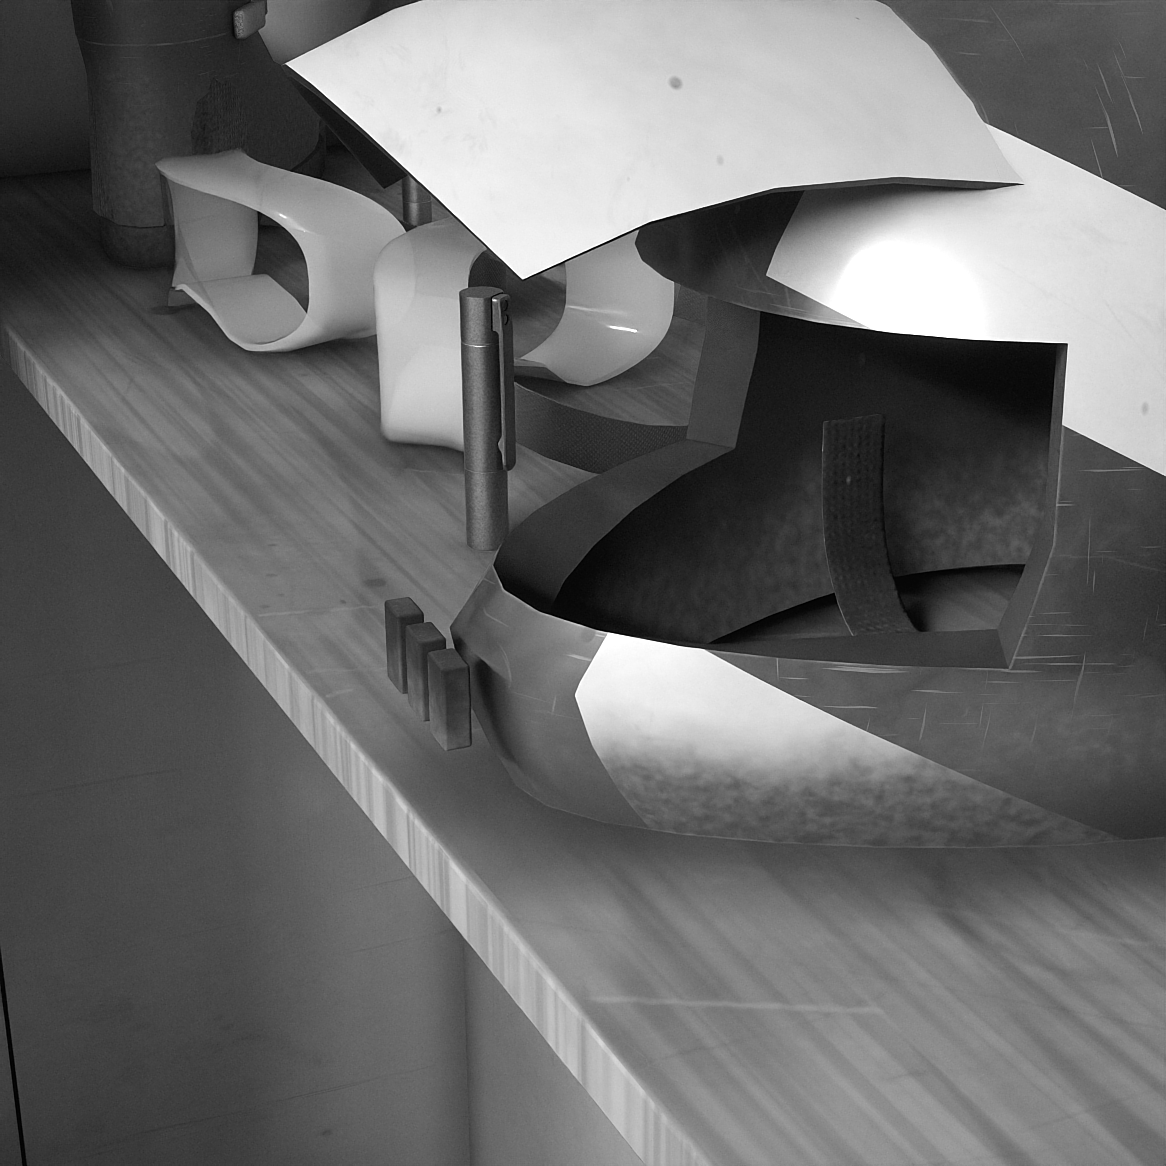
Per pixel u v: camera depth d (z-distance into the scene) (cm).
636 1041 47.6
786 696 52.5
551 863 54.6
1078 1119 44.9
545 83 48.3
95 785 144.6
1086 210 49.3
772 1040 47.6
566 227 47.9
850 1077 46.3
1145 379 49.5
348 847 154.2
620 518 62.1
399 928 158.3
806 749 53.2
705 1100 45.6
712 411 66.3
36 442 135.2
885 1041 47.5
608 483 63.7
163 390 90.5
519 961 51.4
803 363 66.8
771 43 49.6
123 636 141.9
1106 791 53.9
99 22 104.6
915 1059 46.9
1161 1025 48.0
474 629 56.3
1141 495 50.1
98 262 109.9
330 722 62.4
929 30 51.4
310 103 52.8
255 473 81.1
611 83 48.4
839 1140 44.3
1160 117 49.6
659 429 78.1
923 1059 46.9
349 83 48.5
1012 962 50.3
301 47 133.8
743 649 52.9
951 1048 47.2
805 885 53.6
